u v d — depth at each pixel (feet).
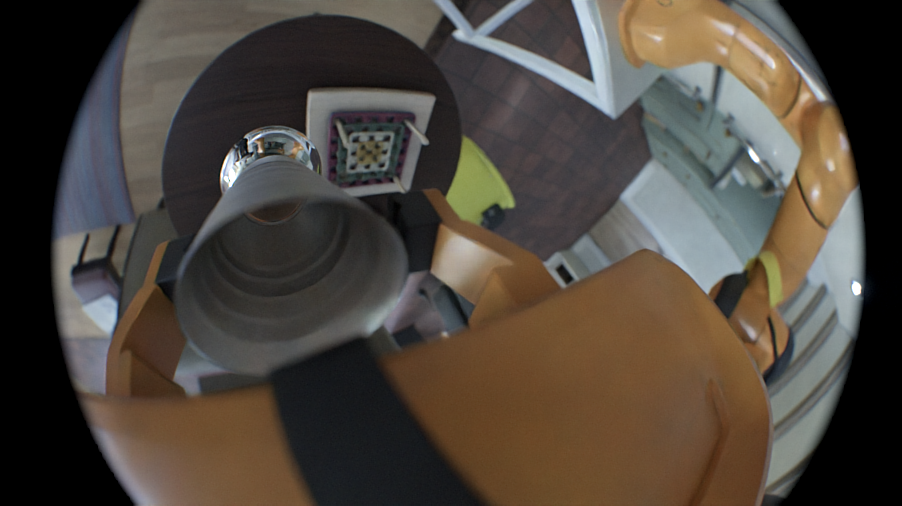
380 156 0.937
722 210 4.463
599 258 11.448
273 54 0.454
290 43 0.460
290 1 1.011
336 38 0.534
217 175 0.615
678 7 0.366
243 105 0.515
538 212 6.881
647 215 9.464
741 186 3.617
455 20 1.633
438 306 6.483
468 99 2.948
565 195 6.939
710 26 0.314
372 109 0.780
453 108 1.006
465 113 3.123
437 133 1.081
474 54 2.406
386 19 1.643
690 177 5.327
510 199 2.860
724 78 1.026
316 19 0.443
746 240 3.693
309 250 0.265
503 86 2.997
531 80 3.088
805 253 0.284
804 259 0.294
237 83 0.445
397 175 1.095
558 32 2.466
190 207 0.600
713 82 1.260
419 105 0.864
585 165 6.090
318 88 0.635
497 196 2.827
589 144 5.325
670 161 6.070
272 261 0.241
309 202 0.276
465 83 2.718
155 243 0.953
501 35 2.290
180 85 0.850
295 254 0.261
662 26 0.479
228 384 2.129
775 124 0.675
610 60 0.795
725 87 1.122
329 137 0.750
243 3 0.731
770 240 0.530
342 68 0.633
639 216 9.735
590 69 3.290
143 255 0.826
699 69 1.312
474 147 2.611
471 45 2.285
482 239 0.190
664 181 8.615
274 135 0.217
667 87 2.647
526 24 2.238
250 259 0.216
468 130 3.402
